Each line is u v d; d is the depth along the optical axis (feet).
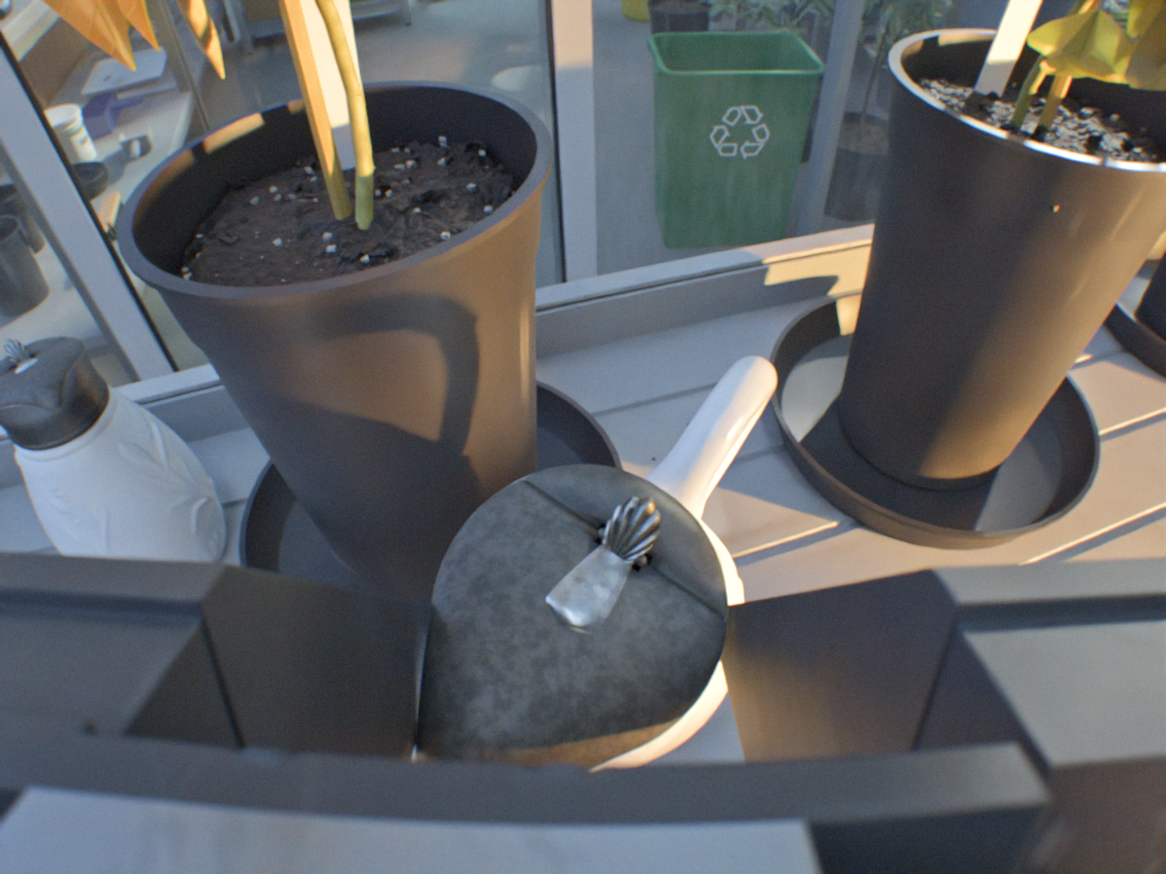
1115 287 0.987
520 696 0.391
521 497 0.462
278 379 0.771
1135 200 0.835
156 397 1.472
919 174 1.002
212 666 0.173
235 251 0.846
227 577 0.181
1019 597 0.167
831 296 1.849
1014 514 1.344
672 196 5.921
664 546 0.442
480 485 1.018
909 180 1.041
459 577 0.434
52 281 5.207
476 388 0.879
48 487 1.042
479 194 0.890
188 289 0.662
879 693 0.210
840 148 6.047
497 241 0.750
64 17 0.614
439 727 0.385
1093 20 0.768
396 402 0.817
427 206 0.870
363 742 0.297
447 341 0.792
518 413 1.008
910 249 1.094
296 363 0.736
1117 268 0.946
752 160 5.676
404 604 0.377
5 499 1.467
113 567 0.177
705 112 5.340
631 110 8.409
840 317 1.698
